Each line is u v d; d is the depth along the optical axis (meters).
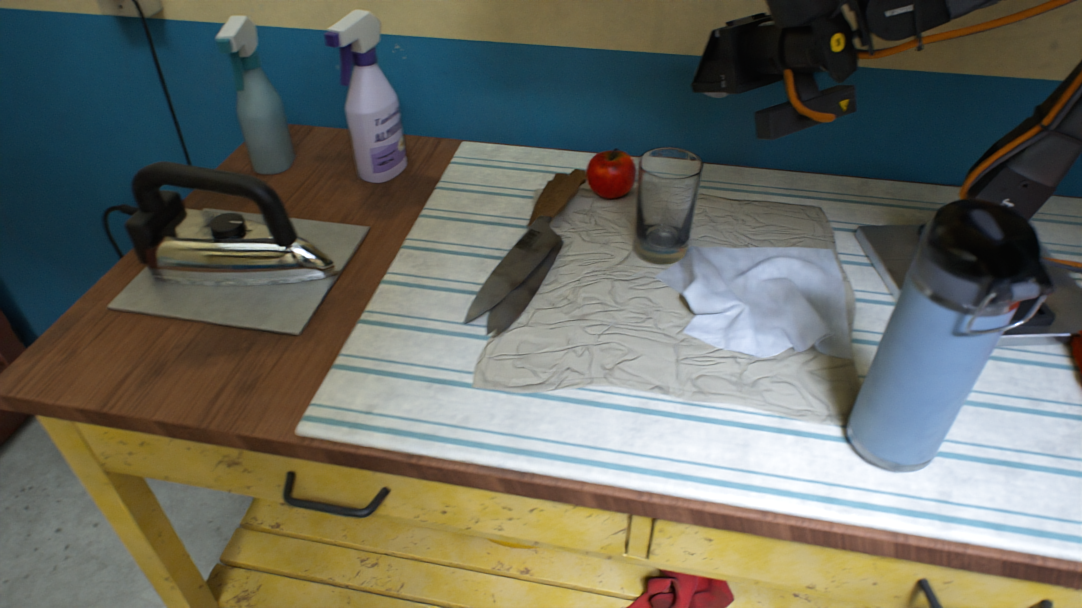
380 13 1.103
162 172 0.859
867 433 0.672
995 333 0.564
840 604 1.181
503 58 1.110
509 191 1.060
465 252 0.949
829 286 0.888
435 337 0.827
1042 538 0.631
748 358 0.798
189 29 1.183
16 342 1.743
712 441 0.713
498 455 0.701
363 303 0.892
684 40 1.040
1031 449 0.703
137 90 1.279
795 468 0.688
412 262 0.933
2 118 1.383
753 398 0.753
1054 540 0.629
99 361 0.819
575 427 0.727
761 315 0.849
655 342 0.817
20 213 1.540
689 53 1.051
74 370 0.808
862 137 1.080
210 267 0.896
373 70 1.019
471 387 0.768
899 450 0.657
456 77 1.145
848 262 0.928
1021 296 0.518
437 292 0.887
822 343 0.813
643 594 1.183
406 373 0.784
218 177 0.852
